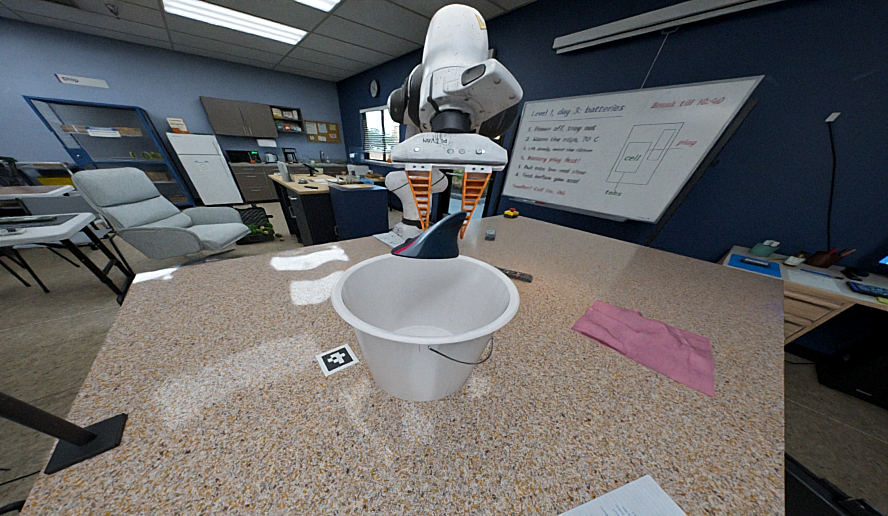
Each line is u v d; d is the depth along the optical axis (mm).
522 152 2008
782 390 483
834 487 614
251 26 2653
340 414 398
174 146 3639
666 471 347
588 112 1583
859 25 1100
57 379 1185
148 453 336
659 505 311
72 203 1957
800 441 1085
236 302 659
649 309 725
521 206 2710
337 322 604
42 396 1106
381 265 466
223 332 554
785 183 1390
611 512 303
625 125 1470
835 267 1325
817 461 1014
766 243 1403
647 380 489
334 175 5173
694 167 1316
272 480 316
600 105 1524
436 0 2026
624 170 1550
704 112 1228
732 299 803
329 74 4310
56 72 3101
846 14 1112
